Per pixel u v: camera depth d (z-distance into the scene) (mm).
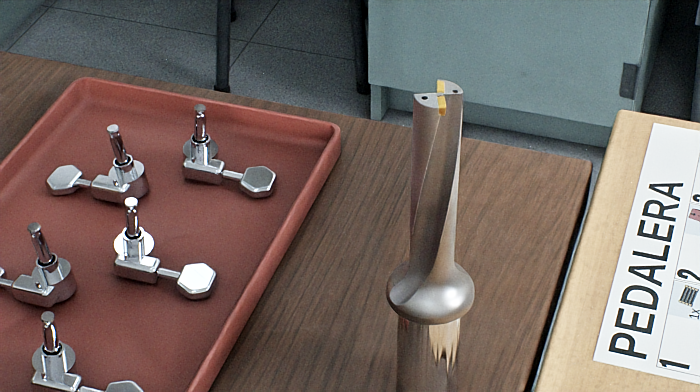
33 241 558
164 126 680
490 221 625
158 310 573
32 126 688
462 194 641
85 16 2401
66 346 537
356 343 562
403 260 603
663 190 641
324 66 2265
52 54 2301
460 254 606
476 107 2109
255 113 668
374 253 607
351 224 624
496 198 638
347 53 2297
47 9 2421
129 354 552
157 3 2435
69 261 599
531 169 656
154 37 2343
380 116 2132
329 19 2386
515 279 593
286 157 659
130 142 669
